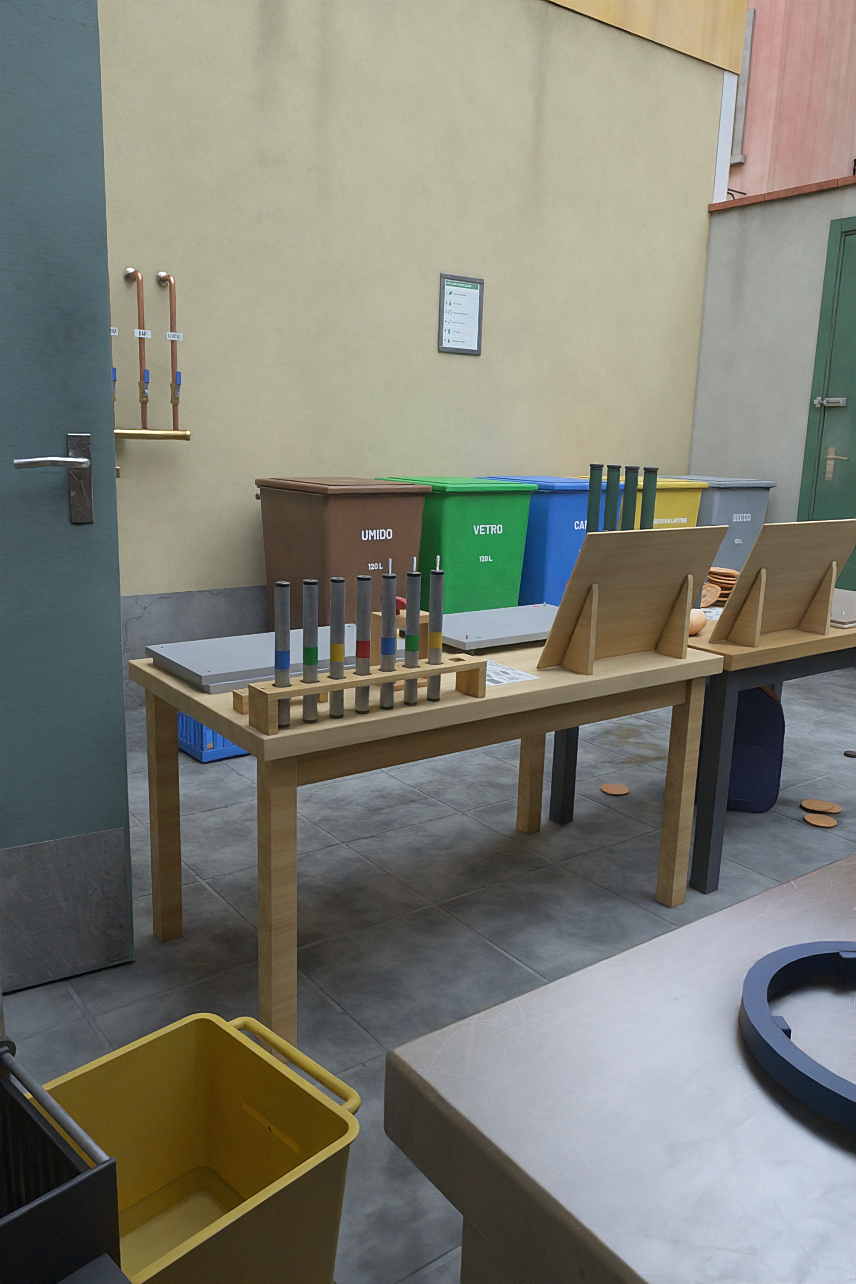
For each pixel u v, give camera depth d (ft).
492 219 14.367
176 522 12.368
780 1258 0.969
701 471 17.860
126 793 6.331
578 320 15.755
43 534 5.741
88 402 5.724
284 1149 3.802
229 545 12.864
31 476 5.642
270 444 12.935
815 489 16.072
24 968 6.208
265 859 5.337
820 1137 1.139
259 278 12.398
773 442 16.601
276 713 5.066
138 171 11.276
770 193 16.055
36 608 5.807
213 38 11.487
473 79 13.709
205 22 11.397
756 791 9.459
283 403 12.932
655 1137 1.131
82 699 6.059
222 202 11.927
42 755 5.998
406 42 12.983
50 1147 3.066
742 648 7.530
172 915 6.884
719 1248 0.979
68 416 5.682
